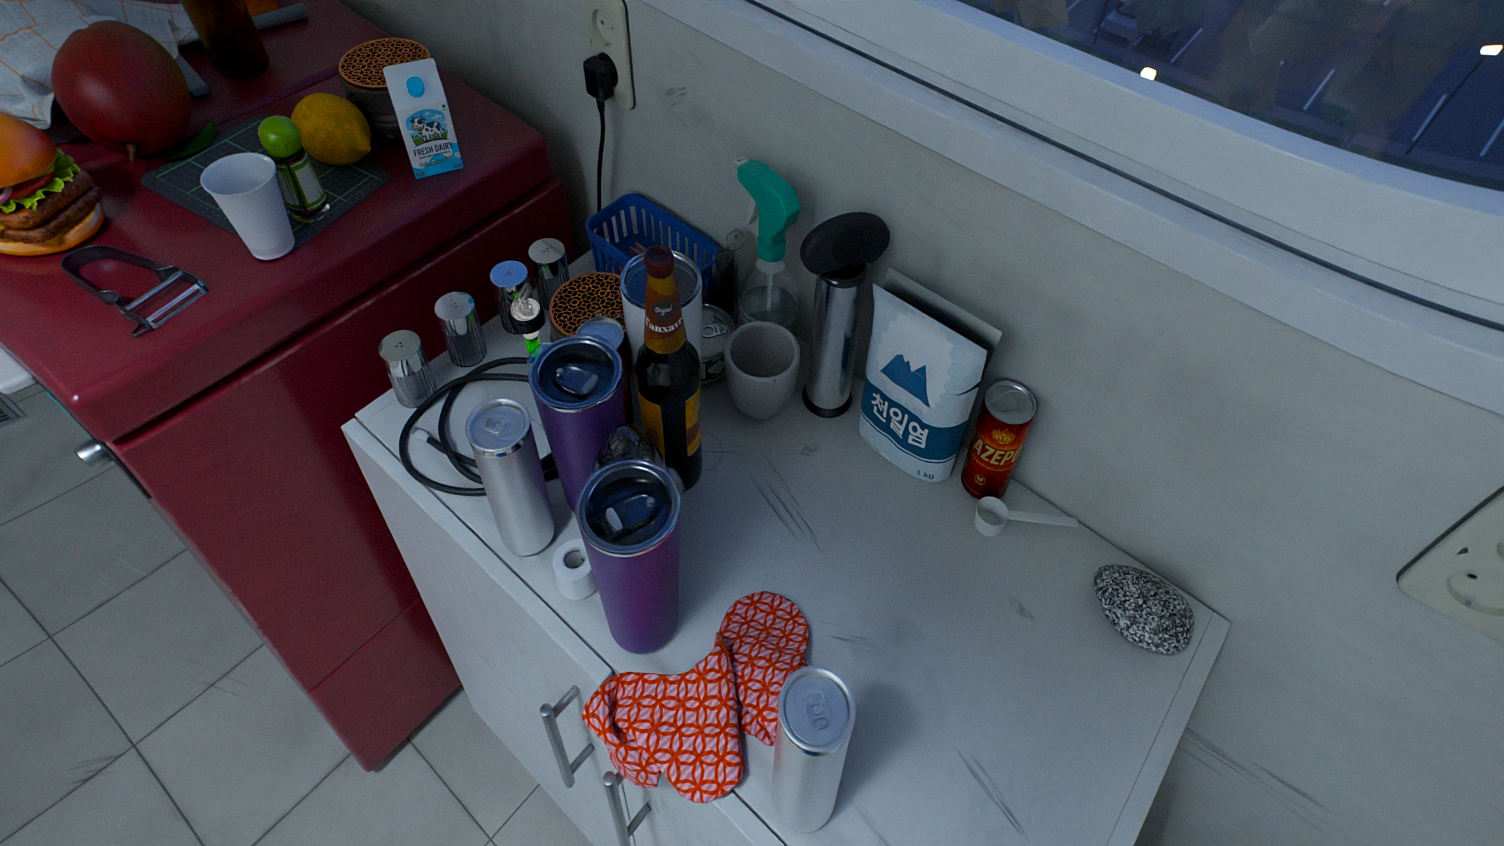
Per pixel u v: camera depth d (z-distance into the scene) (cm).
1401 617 73.4
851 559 87.9
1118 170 71.6
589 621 82.7
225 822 143.8
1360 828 88.9
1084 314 78.1
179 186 101.9
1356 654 78.1
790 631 81.9
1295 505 74.1
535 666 94.0
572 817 134.1
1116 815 73.3
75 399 82.6
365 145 102.5
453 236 107.4
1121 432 82.3
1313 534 74.4
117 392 84.4
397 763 149.8
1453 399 62.2
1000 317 84.8
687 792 73.3
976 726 77.6
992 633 83.3
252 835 142.6
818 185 92.3
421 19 131.4
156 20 121.2
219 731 152.7
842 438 97.9
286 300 93.4
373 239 98.7
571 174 125.4
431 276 107.4
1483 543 65.4
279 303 92.9
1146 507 85.0
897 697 79.0
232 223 91.4
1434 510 67.0
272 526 105.6
